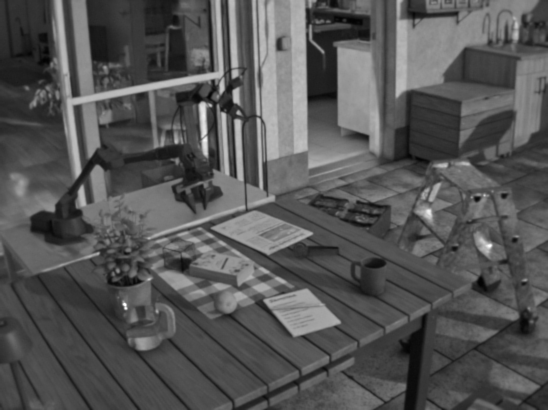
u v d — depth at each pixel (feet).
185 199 6.782
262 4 13.410
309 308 5.945
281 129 14.805
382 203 14.616
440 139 16.346
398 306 5.952
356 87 18.581
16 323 4.068
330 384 8.618
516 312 10.020
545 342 9.160
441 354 9.160
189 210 8.330
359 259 6.886
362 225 12.449
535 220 13.396
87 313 6.006
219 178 9.433
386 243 7.224
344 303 6.062
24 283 6.585
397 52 16.285
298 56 14.427
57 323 5.838
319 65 23.598
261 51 13.788
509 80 16.898
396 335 6.169
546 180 15.708
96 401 4.765
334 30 23.497
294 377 5.094
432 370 8.767
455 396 8.185
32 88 30.152
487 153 16.768
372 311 5.894
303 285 6.409
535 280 10.961
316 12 30.164
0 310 6.058
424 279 6.408
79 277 6.695
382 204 14.560
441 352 9.161
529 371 8.536
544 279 10.972
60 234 7.550
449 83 17.393
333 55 23.848
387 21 16.201
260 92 14.168
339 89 19.238
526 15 19.129
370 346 5.965
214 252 7.165
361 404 8.180
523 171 16.384
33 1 39.745
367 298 6.118
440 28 17.022
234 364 5.210
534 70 17.187
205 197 6.835
